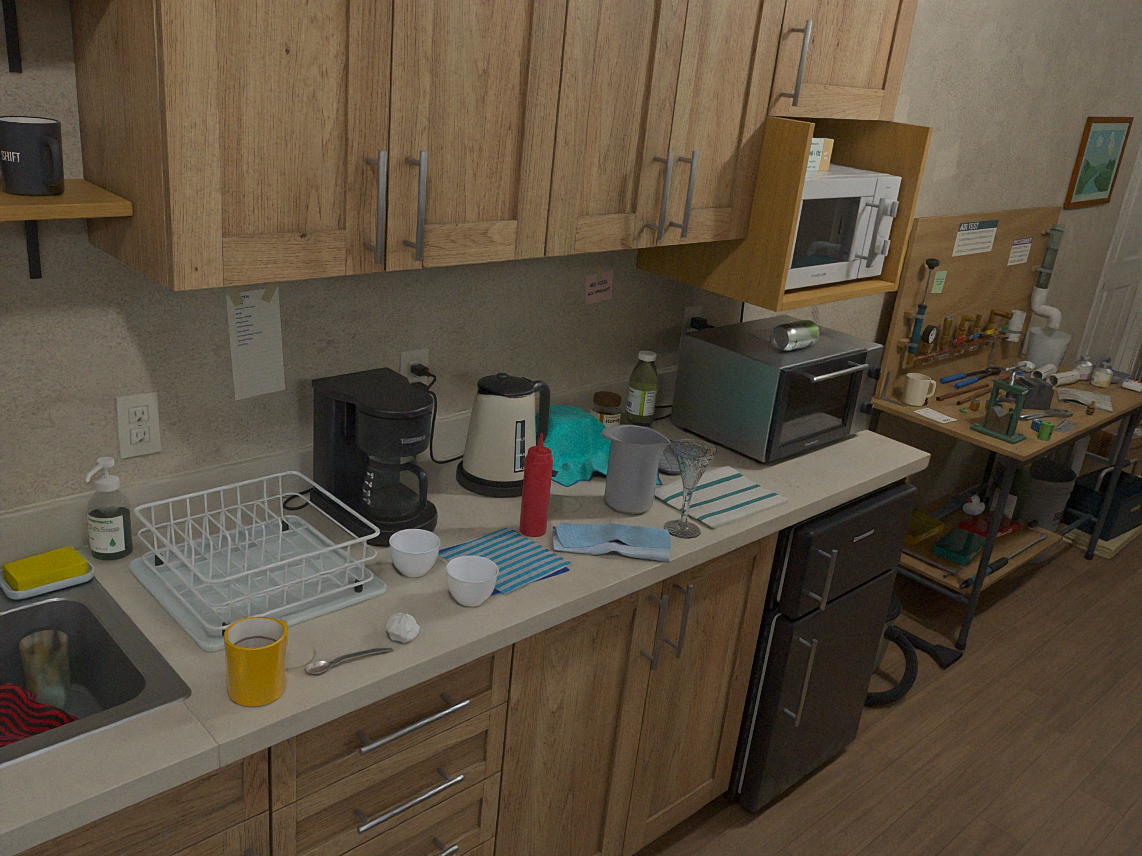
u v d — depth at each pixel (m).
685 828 2.492
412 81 1.510
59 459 1.660
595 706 1.967
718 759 2.396
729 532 2.025
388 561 1.781
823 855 2.454
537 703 1.818
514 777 1.846
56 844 1.240
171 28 1.252
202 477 1.833
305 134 1.429
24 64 1.436
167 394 1.752
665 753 2.224
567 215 1.820
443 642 1.567
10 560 1.643
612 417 2.398
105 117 1.428
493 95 1.630
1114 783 2.822
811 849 2.469
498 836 1.875
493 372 2.268
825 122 2.578
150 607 1.575
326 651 1.514
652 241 2.003
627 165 1.894
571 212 1.825
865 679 2.712
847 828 2.549
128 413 1.711
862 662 2.657
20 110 1.452
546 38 1.654
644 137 1.891
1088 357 3.911
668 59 1.863
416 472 1.801
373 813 1.624
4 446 1.594
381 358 2.041
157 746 1.288
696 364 2.435
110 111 1.411
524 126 1.686
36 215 1.330
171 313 1.708
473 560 1.708
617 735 2.050
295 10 1.359
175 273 1.360
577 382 2.473
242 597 1.498
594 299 2.411
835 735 2.699
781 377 2.265
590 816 2.094
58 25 1.449
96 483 1.646
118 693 1.502
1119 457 3.978
